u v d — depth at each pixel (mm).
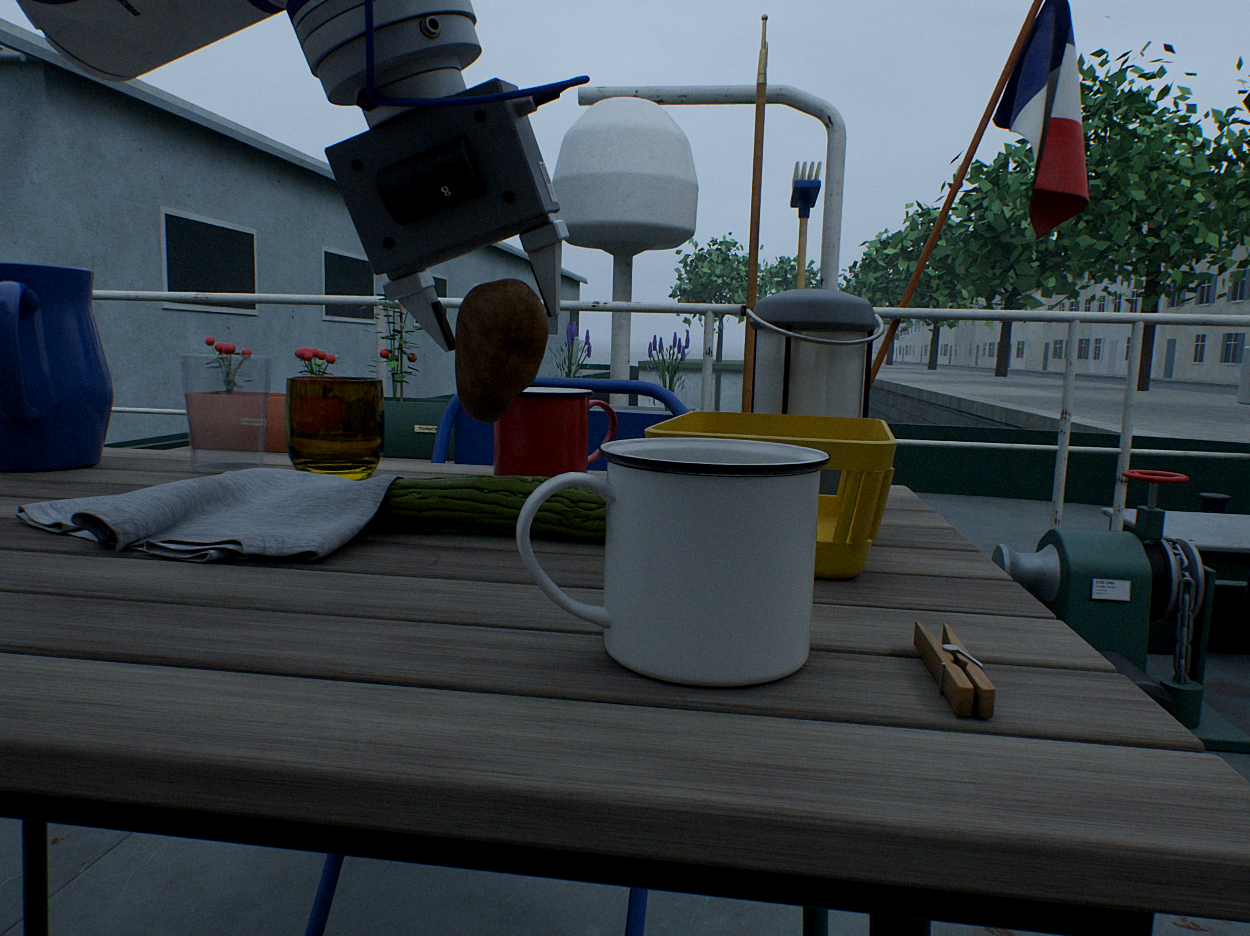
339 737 264
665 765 253
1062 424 2579
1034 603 431
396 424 2562
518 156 502
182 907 1312
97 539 499
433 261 541
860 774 251
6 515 567
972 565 506
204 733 264
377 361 2599
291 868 1416
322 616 379
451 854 271
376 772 245
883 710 296
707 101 3374
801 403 671
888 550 539
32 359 723
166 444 3429
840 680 322
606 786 240
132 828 286
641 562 312
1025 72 2491
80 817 288
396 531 553
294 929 1270
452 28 486
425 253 526
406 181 501
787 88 3320
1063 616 2032
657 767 251
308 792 247
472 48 509
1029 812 232
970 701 289
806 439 443
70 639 342
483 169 507
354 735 266
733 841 231
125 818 286
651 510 307
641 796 235
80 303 759
